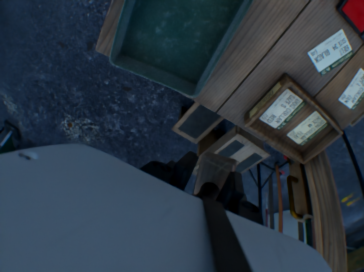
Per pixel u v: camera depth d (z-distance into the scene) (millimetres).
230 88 392
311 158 425
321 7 237
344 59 282
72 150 57
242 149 976
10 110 1855
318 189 398
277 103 382
